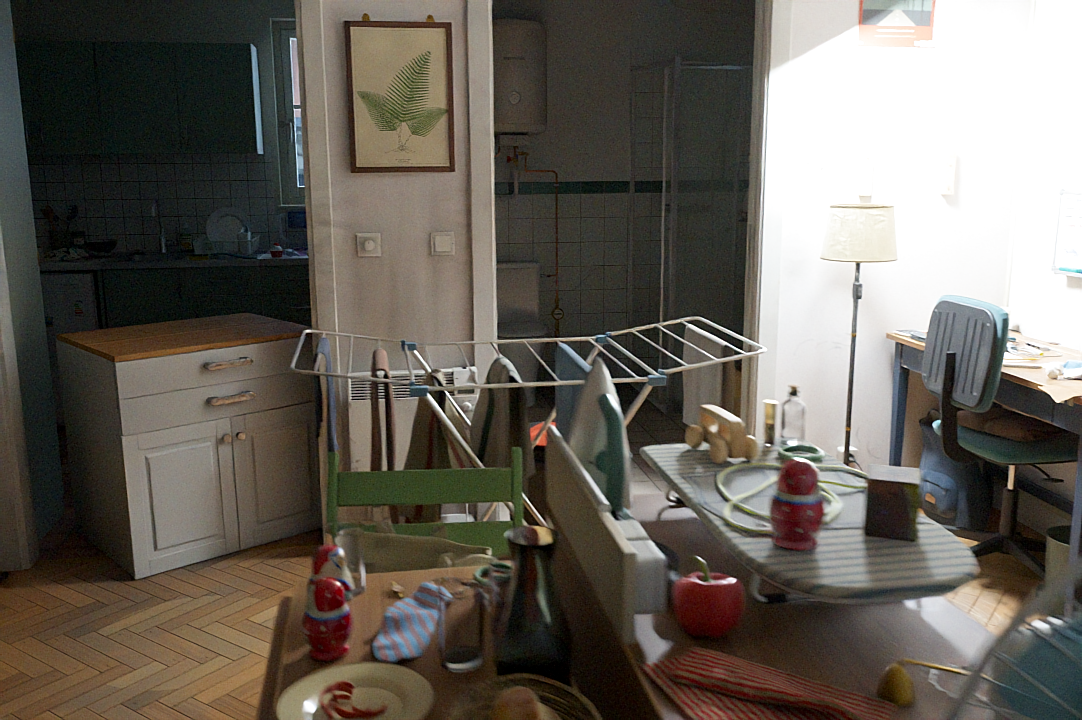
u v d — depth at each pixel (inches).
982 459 132.23
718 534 50.98
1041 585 126.19
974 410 124.84
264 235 228.89
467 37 133.22
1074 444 126.08
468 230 138.98
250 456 142.81
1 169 138.75
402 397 139.80
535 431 132.40
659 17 234.47
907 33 143.92
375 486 81.98
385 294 138.82
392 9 131.38
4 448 133.67
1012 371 124.13
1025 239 150.20
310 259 135.95
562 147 236.77
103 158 219.71
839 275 149.86
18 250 144.13
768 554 47.67
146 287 205.30
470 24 132.84
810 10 140.93
